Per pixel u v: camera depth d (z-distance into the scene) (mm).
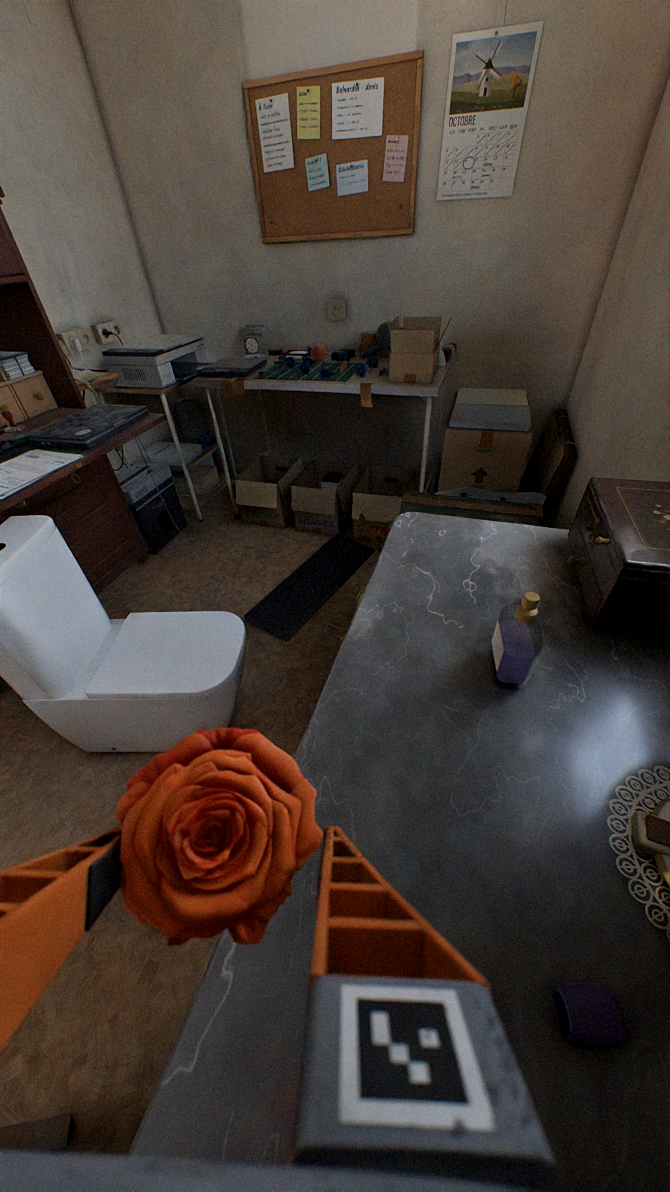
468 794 365
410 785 374
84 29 1738
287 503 2247
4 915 81
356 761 393
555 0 1352
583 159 1549
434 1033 58
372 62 1542
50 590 1032
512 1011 264
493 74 1483
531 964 280
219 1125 235
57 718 1156
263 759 130
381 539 2180
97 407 1539
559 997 262
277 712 1438
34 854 1136
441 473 1878
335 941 82
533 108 1508
